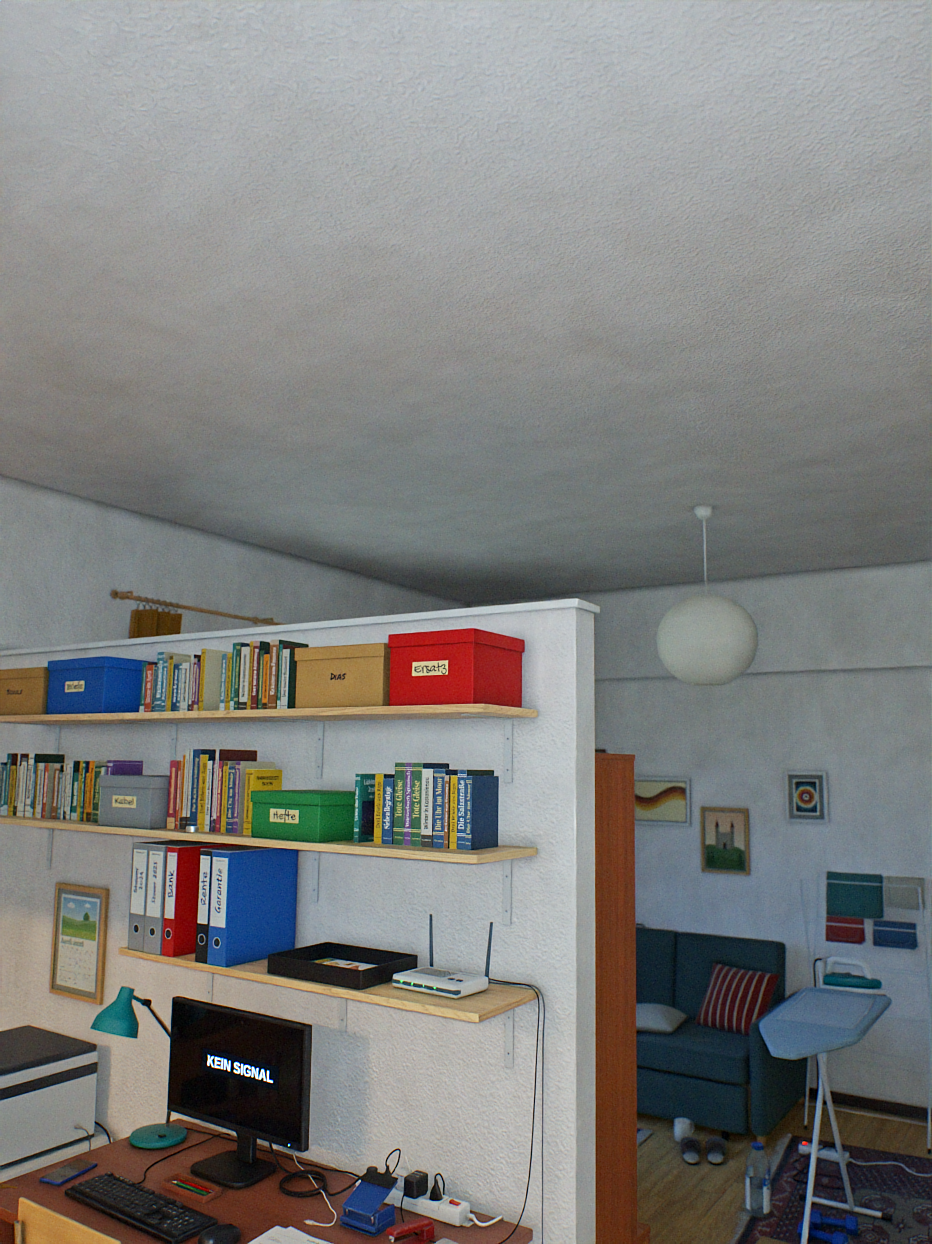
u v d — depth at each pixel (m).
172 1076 2.801
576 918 2.434
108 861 3.440
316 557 5.632
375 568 5.926
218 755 2.909
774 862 5.742
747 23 1.531
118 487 4.236
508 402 3.184
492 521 4.744
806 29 1.540
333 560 5.709
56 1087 3.109
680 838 6.077
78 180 1.979
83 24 1.550
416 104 1.740
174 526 4.864
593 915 2.517
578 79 1.669
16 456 3.814
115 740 3.504
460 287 2.418
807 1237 3.588
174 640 3.382
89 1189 2.462
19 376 3.011
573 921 2.432
